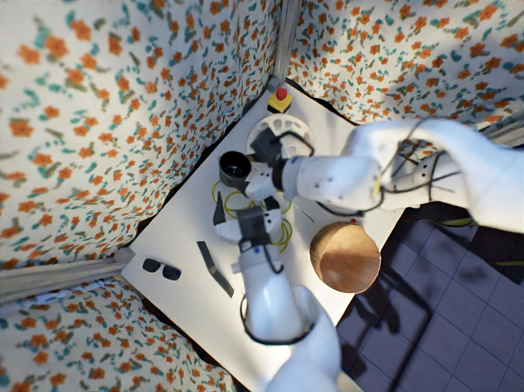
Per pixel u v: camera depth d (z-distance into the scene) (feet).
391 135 0.828
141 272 1.922
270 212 1.159
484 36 1.198
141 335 1.538
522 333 4.399
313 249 1.642
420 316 4.444
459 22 1.228
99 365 1.139
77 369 1.045
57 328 1.124
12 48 0.635
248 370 1.755
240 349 1.789
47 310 1.161
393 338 4.340
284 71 2.191
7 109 0.723
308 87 2.317
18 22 0.613
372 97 1.936
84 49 0.785
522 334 4.395
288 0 1.571
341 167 0.800
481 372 4.220
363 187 0.739
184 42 1.141
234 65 1.600
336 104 2.295
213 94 1.658
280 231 2.026
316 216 2.065
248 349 1.790
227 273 1.930
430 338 4.349
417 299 4.520
